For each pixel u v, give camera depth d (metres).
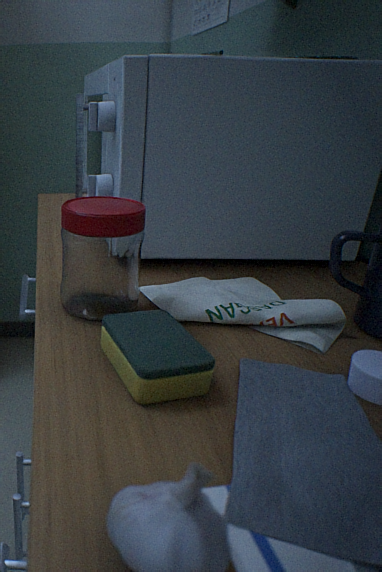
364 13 0.565
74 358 0.389
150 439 0.291
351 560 0.192
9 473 1.360
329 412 0.293
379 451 0.249
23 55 1.588
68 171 1.779
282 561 0.199
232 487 0.245
